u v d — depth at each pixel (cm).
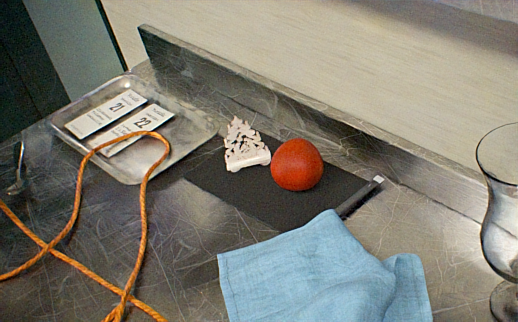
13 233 90.2
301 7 83.5
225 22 98.5
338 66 84.8
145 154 98.6
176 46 109.6
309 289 74.2
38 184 97.4
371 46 78.1
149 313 75.5
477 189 75.5
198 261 81.0
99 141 102.3
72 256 85.1
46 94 227.0
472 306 70.1
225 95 106.9
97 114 108.1
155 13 113.0
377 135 83.9
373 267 71.6
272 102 97.5
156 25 115.3
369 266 72.1
